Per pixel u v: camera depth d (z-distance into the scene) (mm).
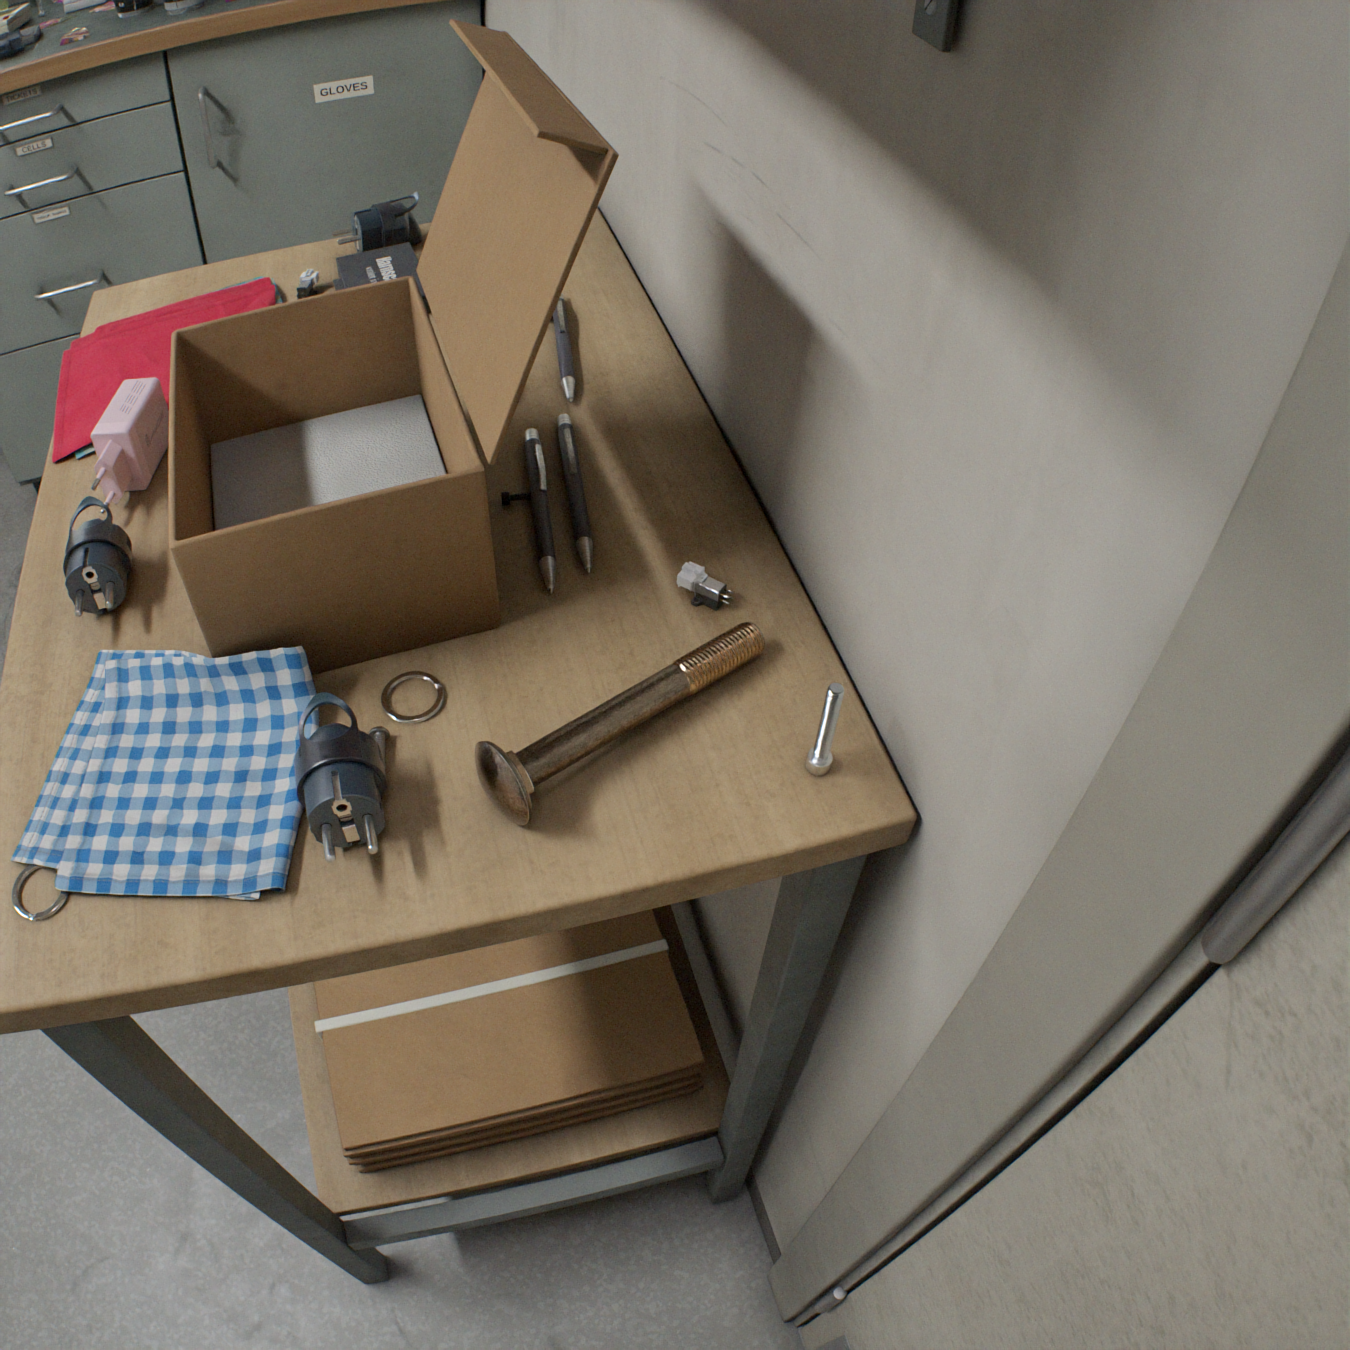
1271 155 210
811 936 593
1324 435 206
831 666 552
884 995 592
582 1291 1032
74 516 550
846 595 540
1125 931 323
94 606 543
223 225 1479
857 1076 667
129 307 773
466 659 544
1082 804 338
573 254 413
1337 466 204
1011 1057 417
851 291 457
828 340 494
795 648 559
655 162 704
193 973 422
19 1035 1153
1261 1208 279
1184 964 310
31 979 410
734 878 485
